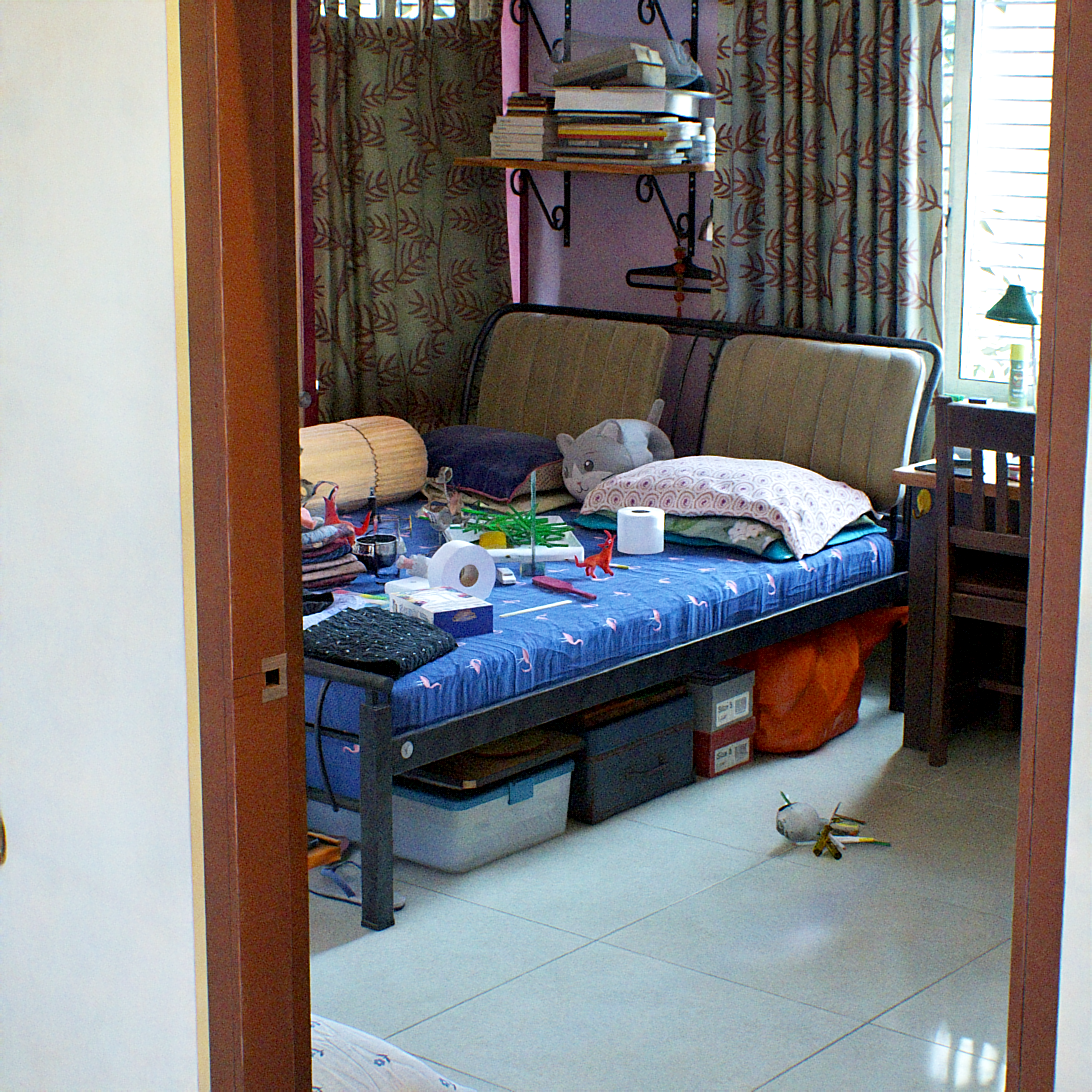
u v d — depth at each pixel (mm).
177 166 2224
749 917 4589
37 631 2460
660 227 6724
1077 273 1665
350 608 4780
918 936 4494
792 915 4600
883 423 5906
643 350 6401
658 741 5271
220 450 2260
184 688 2325
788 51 6182
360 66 6454
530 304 6787
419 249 6669
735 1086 3850
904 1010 4152
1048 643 1726
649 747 5246
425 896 4697
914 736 5668
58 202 2328
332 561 5305
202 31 2184
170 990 2415
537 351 6623
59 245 2338
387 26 6511
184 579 2302
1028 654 1738
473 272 6848
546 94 6908
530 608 5122
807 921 4569
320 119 6354
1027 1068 1796
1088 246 1656
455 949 4425
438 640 4656
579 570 5489
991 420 5264
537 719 4806
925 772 5497
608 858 4917
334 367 6444
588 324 6559
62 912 2510
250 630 2312
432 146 6699
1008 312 5649
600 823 5135
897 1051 3984
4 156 2369
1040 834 1756
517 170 6723
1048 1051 1782
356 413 6550
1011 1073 1806
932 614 5582
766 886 4757
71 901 2497
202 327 2248
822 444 6013
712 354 6590
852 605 5710
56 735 2467
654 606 5145
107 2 2236
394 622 4722
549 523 5818
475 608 4878
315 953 4404
